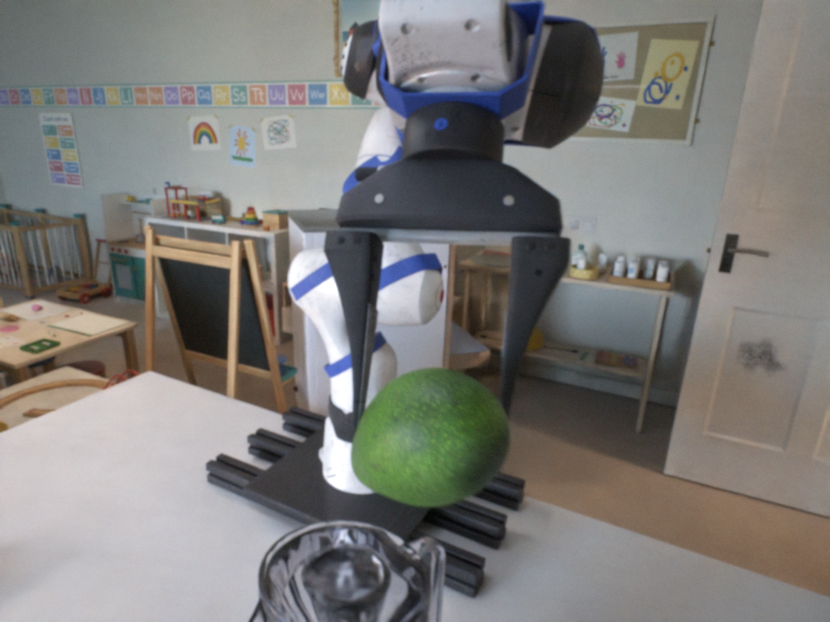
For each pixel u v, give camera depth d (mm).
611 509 2119
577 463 2413
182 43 3782
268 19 3427
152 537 831
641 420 2649
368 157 820
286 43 3417
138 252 4174
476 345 2518
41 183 4936
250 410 1215
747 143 1885
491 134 310
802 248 1898
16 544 810
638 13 2541
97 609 705
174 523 862
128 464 1009
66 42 4291
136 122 4191
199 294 2122
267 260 3984
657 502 2168
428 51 280
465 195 303
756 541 1971
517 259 297
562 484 2263
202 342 2256
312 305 816
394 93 312
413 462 241
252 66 3577
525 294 294
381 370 830
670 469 2325
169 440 1090
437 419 239
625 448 2541
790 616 724
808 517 2106
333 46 3279
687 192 2654
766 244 1942
